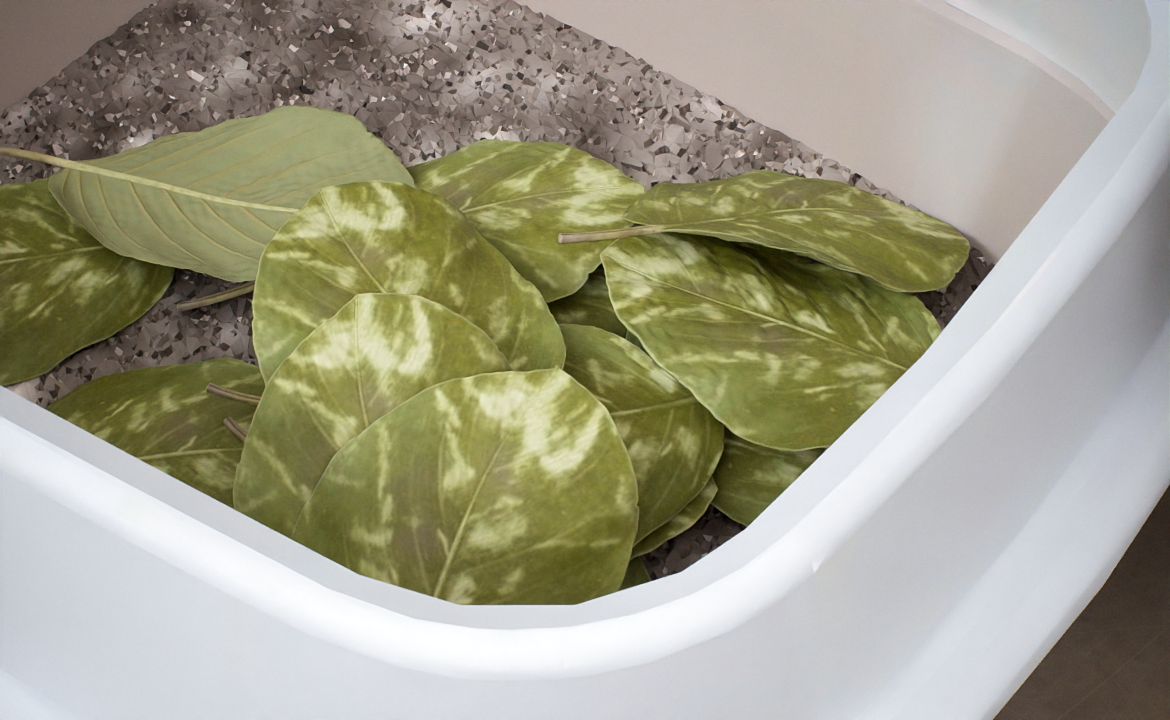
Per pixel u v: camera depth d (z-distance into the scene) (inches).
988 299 23.37
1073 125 30.27
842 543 21.58
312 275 28.91
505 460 26.61
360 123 32.51
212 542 21.28
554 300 30.46
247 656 21.57
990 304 23.28
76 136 33.46
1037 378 23.68
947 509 23.14
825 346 29.47
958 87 31.36
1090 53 29.73
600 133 33.50
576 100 33.99
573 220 30.95
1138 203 24.31
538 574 26.28
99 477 21.74
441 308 27.59
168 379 30.17
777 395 28.80
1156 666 28.64
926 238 31.17
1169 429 26.38
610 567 26.50
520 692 20.76
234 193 31.93
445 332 27.52
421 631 20.67
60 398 30.04
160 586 21.70
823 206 31.36
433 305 27.62
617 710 21.09
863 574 22.25
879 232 30.85
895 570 22.79
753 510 28.83
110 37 35.01
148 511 21.50
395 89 34.05
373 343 27.56
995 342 22.82
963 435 22.65
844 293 30.42
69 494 21.76
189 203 31.80
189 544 21.31
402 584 26.34
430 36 34.85
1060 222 23.97
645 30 34.30
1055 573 25.06
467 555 26.32
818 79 32.79
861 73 32.28
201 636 21.77
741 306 29.71
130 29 35.18
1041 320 23.17
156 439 29.37
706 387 28.64
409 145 33.29
